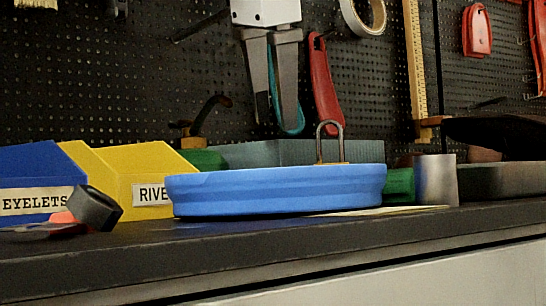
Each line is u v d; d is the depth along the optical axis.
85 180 0.690
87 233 0.526
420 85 1.370
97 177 0.729
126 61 0.960
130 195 0.721
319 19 1.223
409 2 1.373
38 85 0.873
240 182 0.589
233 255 0.439
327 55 1.231
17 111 0.853
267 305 0.460
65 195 0.674
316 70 1.203
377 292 0.535
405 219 0.557
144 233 0.485
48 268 0.358
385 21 1.296
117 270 0.384
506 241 0.840
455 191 0.653
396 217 0.550
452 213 0.601
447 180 0.649
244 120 1.094
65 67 0.899
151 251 0.399
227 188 0.594
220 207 0.601
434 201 0.648
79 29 0.916
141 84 0.973
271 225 0.501
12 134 0.847
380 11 1.301
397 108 1.354
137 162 0.843
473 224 0.621
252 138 1.103
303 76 1.188
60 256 0.363
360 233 0.520
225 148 0.955
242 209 0.594
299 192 0.590
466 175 0.768
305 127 1.183
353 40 1.280
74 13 0.912
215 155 0.895
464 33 1.515
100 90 0.930
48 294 0.357
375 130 1.305
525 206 0.684
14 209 0.640
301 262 0.514
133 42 0.970
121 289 0.414
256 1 0.773
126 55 0.961
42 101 0.875
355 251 0.519
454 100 1.486
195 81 1.036
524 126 1.011
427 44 1.434
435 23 1.469
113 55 0.947
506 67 1.639
